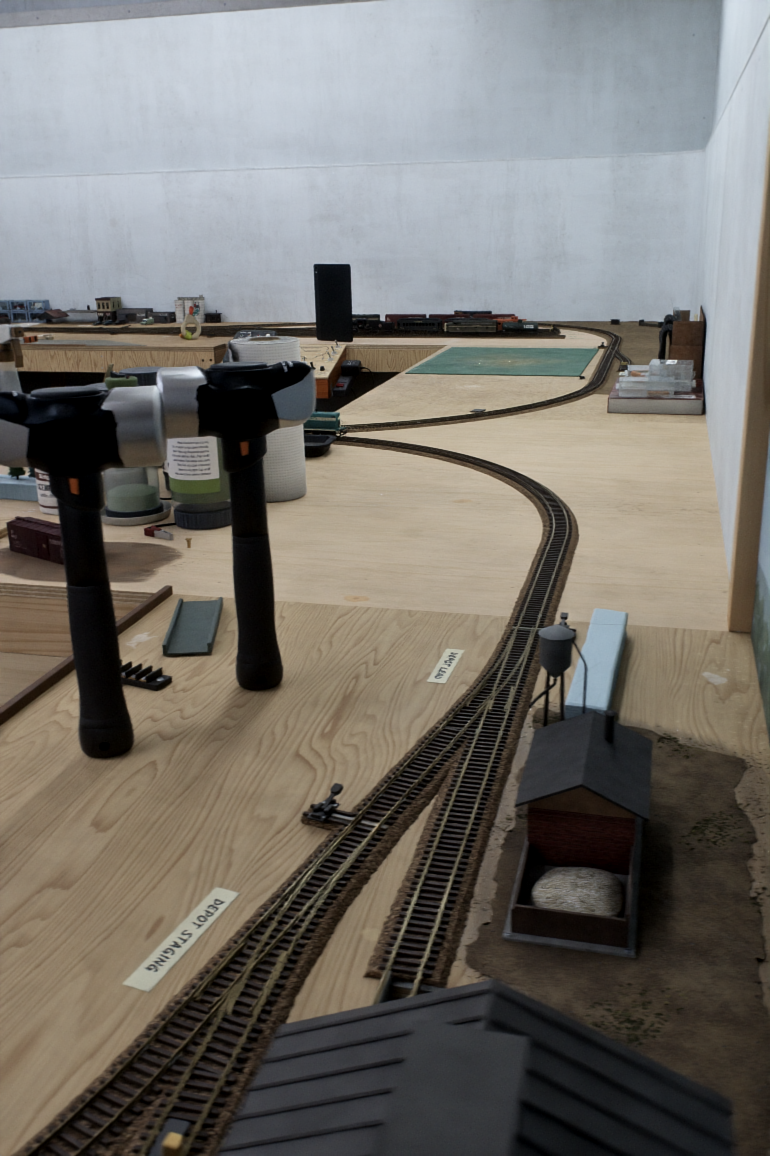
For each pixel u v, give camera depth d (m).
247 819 0.728
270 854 0.687
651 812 0.723
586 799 0.642
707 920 0.611
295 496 1.553
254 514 0.878
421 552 1.297
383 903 0.635
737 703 0.882
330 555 1.293
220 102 4.062
